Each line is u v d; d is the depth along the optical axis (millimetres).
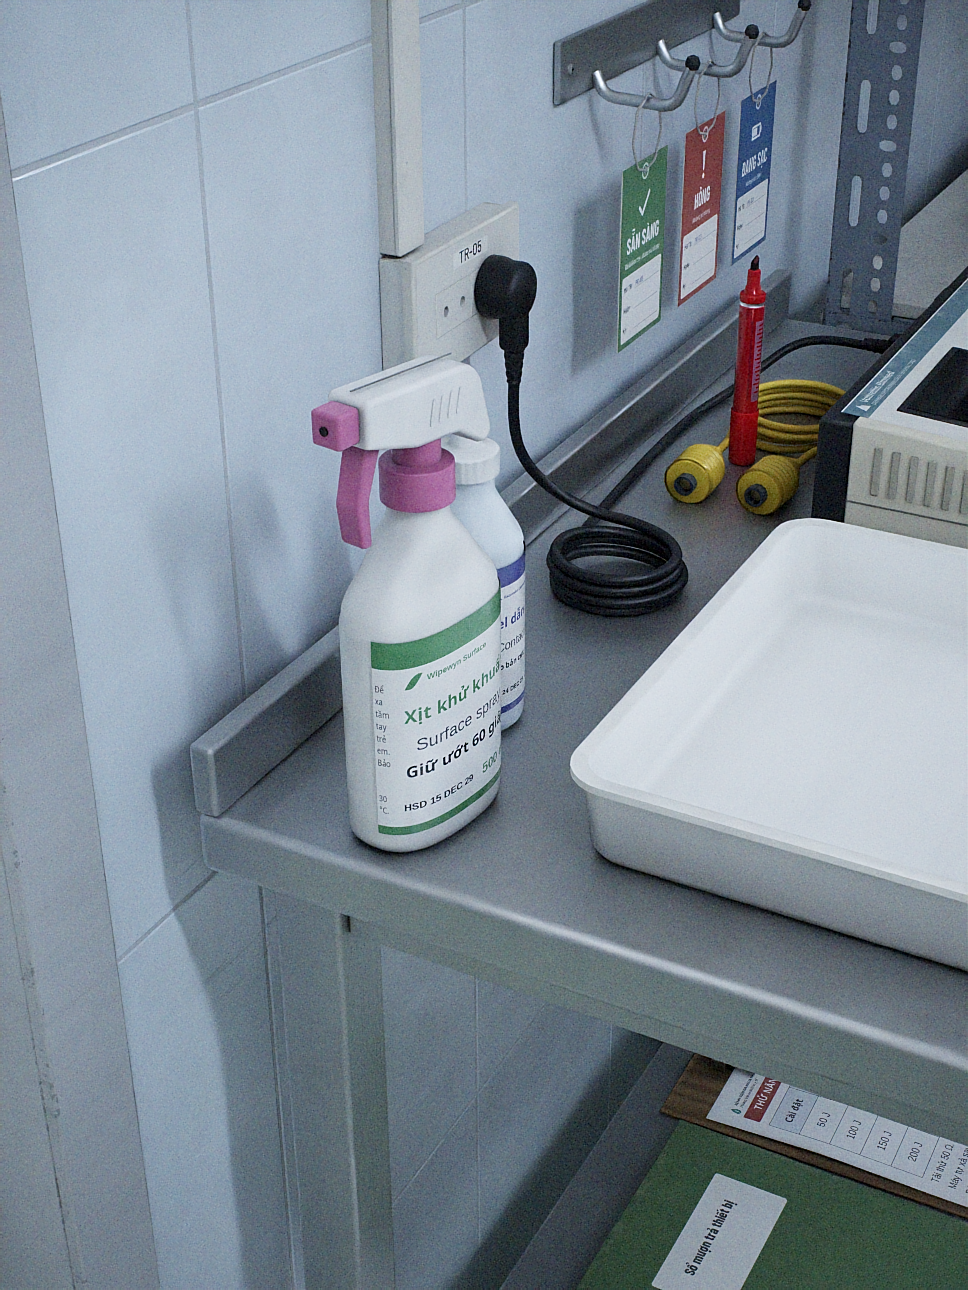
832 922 831
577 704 1007
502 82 1092
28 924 857
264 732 937
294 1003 990
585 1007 899
